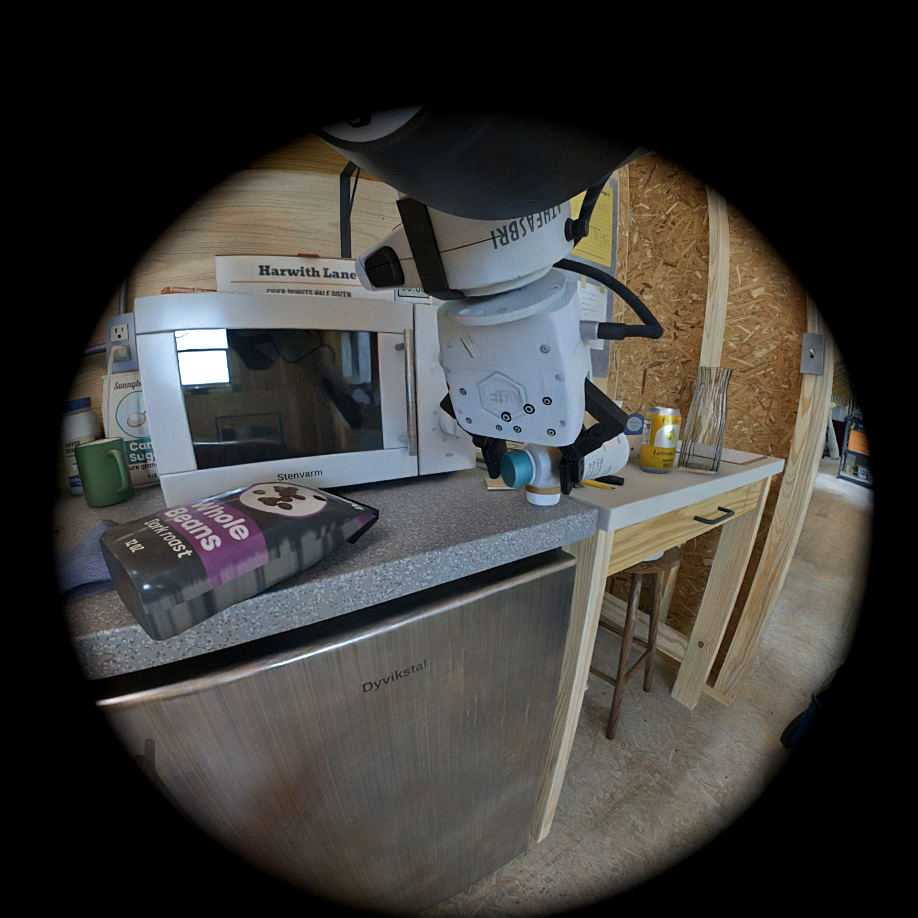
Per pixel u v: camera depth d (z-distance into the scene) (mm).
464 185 65
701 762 982
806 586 1913
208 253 607
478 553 380
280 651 303
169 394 371
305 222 681
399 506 476
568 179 61
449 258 167
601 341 1233
